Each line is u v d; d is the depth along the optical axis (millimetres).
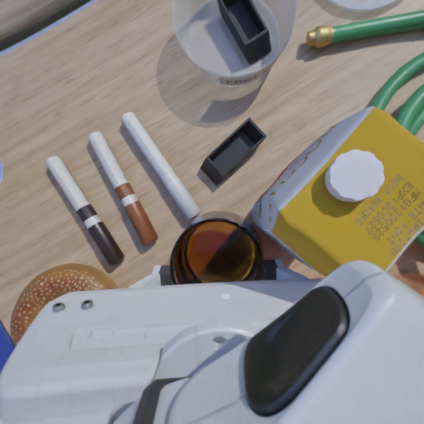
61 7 787
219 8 334
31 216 350
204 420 79
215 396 84
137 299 188
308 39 329
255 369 81
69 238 348
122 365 141
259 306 175
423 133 331
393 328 69
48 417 138
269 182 338
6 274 350
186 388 91
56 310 181
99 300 190
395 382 69
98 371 139
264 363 81
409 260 329
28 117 353
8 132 354
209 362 142
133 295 192
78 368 141
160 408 93
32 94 353
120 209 346
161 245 342
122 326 167
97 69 351
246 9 336
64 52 353
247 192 339
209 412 80
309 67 339
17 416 138
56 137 351
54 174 336
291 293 185
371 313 69
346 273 83
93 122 349
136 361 142
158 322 167
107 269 345
